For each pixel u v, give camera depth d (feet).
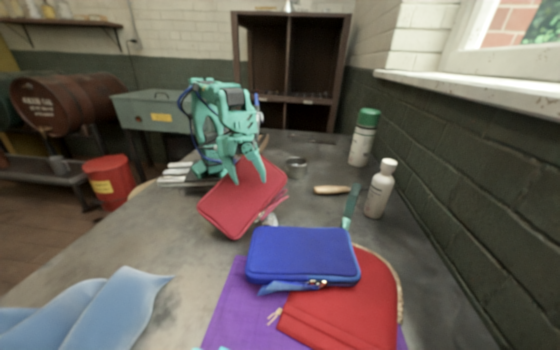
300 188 1.970
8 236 5.094
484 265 1.090
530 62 1.596
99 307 0.805
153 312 0.972
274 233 1.251
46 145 6.460
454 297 1.096
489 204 1.096
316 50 6.071
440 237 1.436
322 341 0.872
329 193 1.870
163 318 0.951
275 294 1.067
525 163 0.941
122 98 5.376
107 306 0.820
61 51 7.132
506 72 1.783
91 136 6.101
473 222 1.183
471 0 2.285
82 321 0.758
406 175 1.978
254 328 0.927
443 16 2.504
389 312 0.976
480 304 1.090
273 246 1.164
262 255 1.117
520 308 0.902
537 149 0.899
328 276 1.014
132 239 1.347
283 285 0.977
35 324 0.772
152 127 5.687
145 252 1.263
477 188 1.180
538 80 1.542
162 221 1.504
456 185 1.339
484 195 1.131
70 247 1.272
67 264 1.171
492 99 1.029
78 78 6.049
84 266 1.164
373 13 3.678
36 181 5.706
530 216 0.899
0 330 0.769
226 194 1.388
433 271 1.230
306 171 2.279
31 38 7.053
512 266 0.952
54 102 5.394
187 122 5.484
